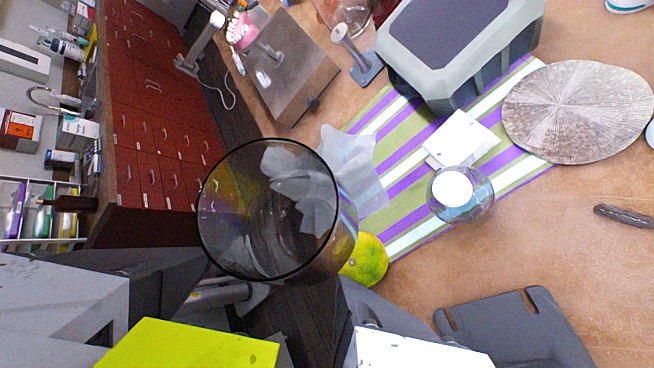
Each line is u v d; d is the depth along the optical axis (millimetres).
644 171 238
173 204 1414
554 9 299
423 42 299
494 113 314
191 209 1478
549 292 254
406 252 349
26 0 2499
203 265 120
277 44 531
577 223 258
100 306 63
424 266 335
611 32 267
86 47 2253
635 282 230
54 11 2679
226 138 2356
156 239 1504
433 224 334
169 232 1512
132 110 1690
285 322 1579
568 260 257
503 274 285
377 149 402
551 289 261
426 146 306
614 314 234
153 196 1359
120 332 73
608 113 244
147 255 97
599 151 248
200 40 2433
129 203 1239
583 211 256
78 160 1674
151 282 83
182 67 2577
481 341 279
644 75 248
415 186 357
